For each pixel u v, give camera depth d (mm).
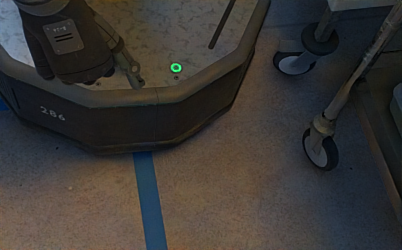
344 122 1252
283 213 1126
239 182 1145
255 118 1225
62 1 580
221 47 983
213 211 1106
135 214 1081
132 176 1118
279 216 1121
